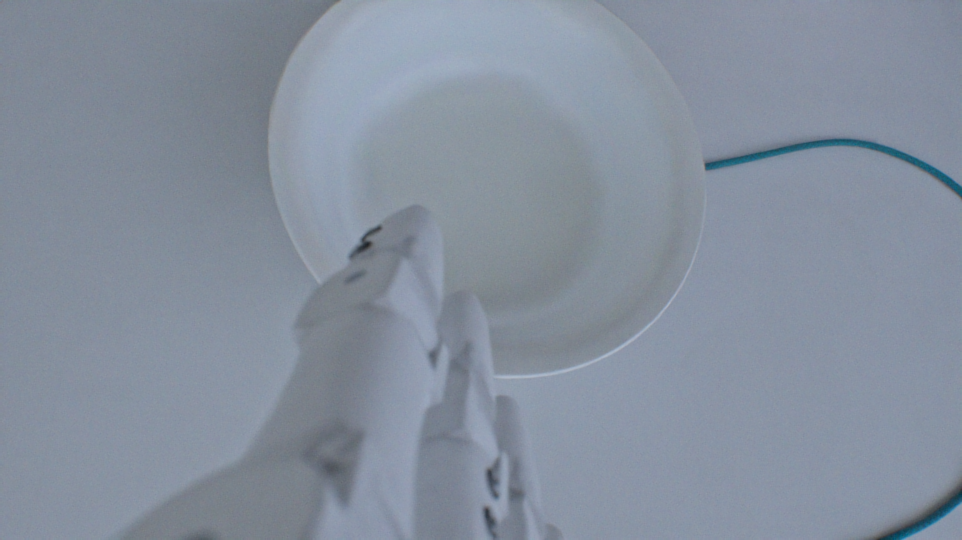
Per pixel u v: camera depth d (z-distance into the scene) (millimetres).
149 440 226
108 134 250
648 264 248
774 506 275
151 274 240
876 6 372
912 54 369
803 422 289
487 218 269
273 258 252
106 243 239
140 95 257
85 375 226
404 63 267
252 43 274
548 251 272
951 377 315
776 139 329
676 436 273
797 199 322
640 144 271
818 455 286
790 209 319
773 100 335
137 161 250
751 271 304
